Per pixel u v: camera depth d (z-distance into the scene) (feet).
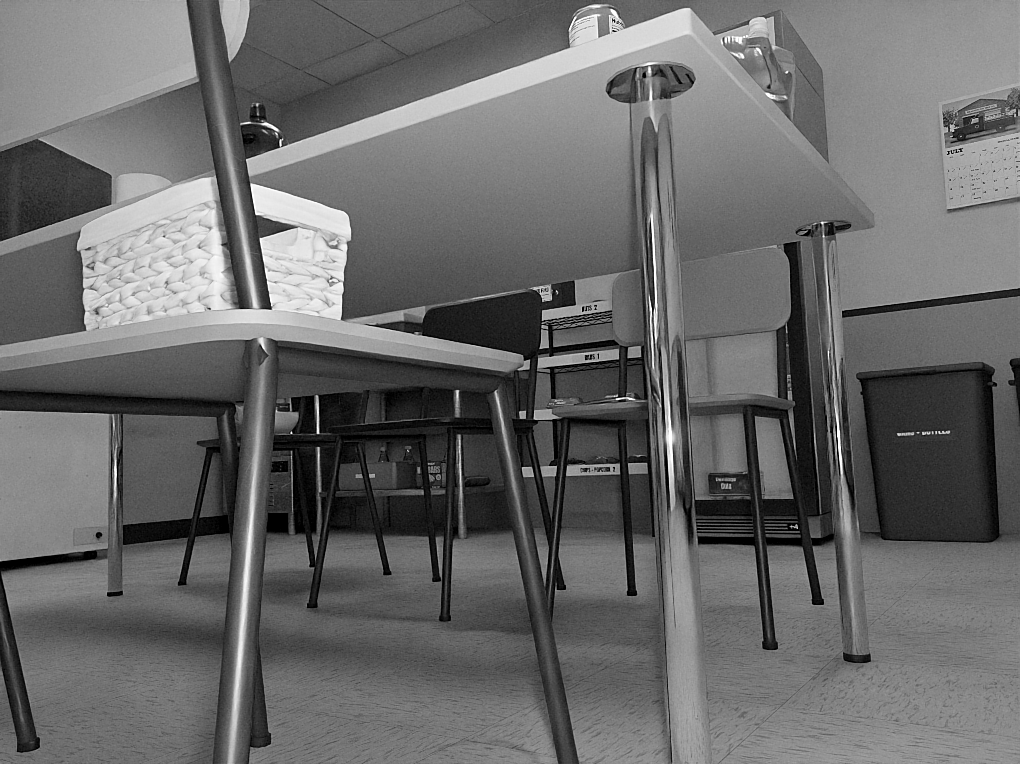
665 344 2.664
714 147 3.434
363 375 2.161
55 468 11.587
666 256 2.689
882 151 11.466
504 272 5.528
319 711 3.974
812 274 10.510
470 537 12.847
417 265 5.236
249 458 1.799
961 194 10.867
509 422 2.765
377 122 3.162
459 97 2.953
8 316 6.347
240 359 2.186
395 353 2.226
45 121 2.153
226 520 16.099
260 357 1.857
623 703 3.893
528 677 4.424
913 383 10.066
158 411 3.094
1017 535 10.275
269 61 16.231
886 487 10.222
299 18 14.741
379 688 4.333
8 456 11.101
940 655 4.577
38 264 4.863
